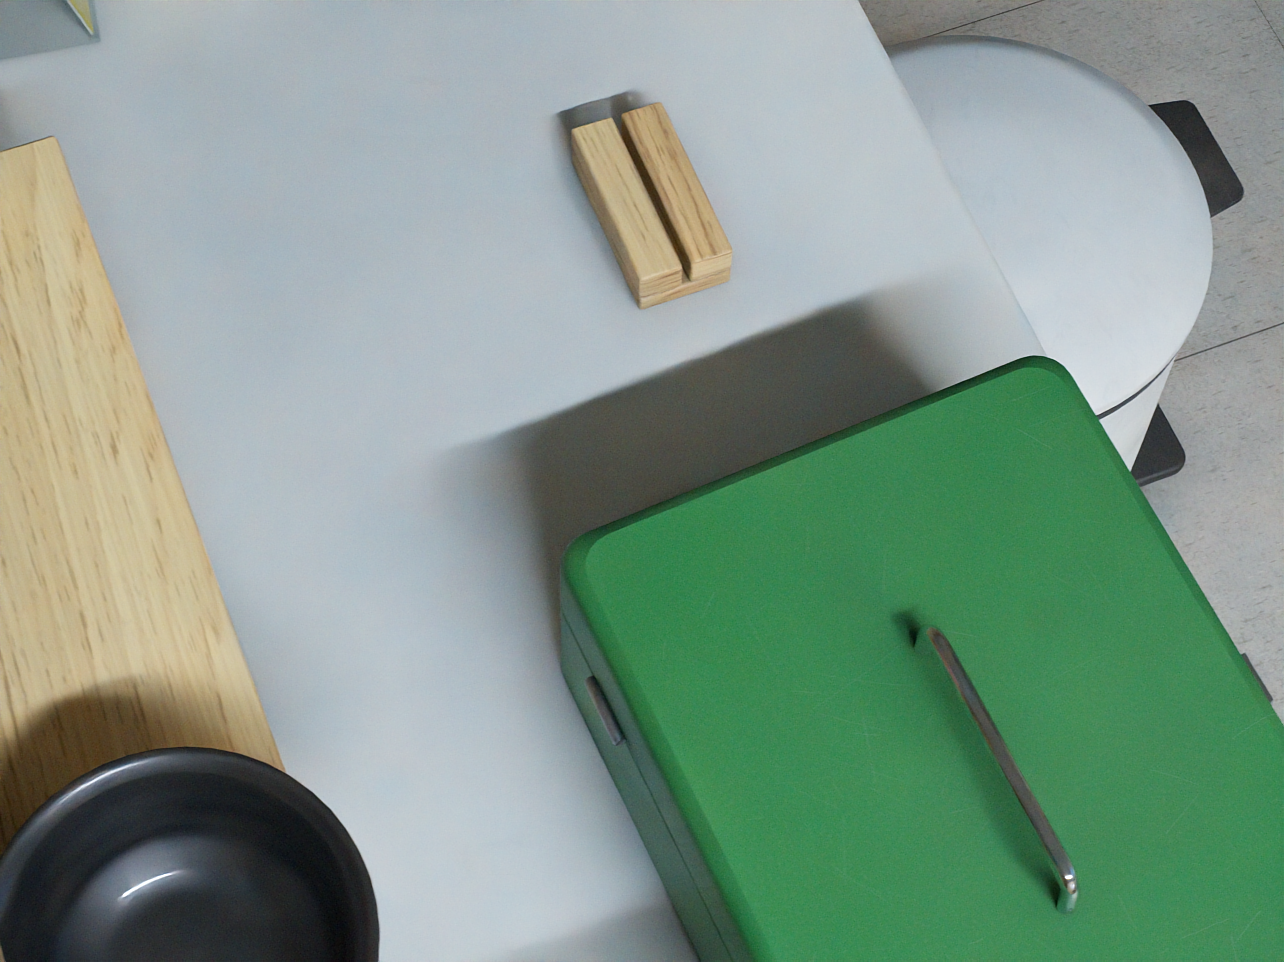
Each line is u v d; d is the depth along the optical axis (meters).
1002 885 0.794
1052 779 0.809
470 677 0.917
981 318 0.986
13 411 0.880
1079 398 0.870
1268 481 1.796
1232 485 1.794
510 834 0.892
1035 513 0.850
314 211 1.001
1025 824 0.803
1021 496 0.852
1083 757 0.813
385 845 0.890
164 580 0.854
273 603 0.928
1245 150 1.916
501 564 0.937
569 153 1.015
